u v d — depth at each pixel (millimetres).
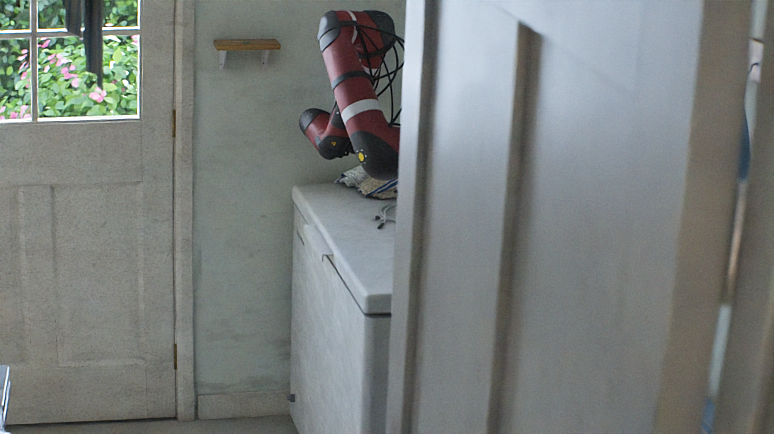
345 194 4310
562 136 1220
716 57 888
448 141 1652
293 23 4273
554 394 1252
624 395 1032
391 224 4045
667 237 946
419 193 1789
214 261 4457
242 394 4619
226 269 4477
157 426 4546
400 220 1877
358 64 3623
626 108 1059
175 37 4188
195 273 4453
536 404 1308
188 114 4262
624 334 1032
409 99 1805
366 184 4303
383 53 3816
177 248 4397
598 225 1129
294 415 4545
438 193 1709
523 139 1341
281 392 4655
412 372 1870
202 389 4591
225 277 4485
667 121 942
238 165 4375
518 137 1343
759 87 893
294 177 4437
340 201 4237
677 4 916
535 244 1307
